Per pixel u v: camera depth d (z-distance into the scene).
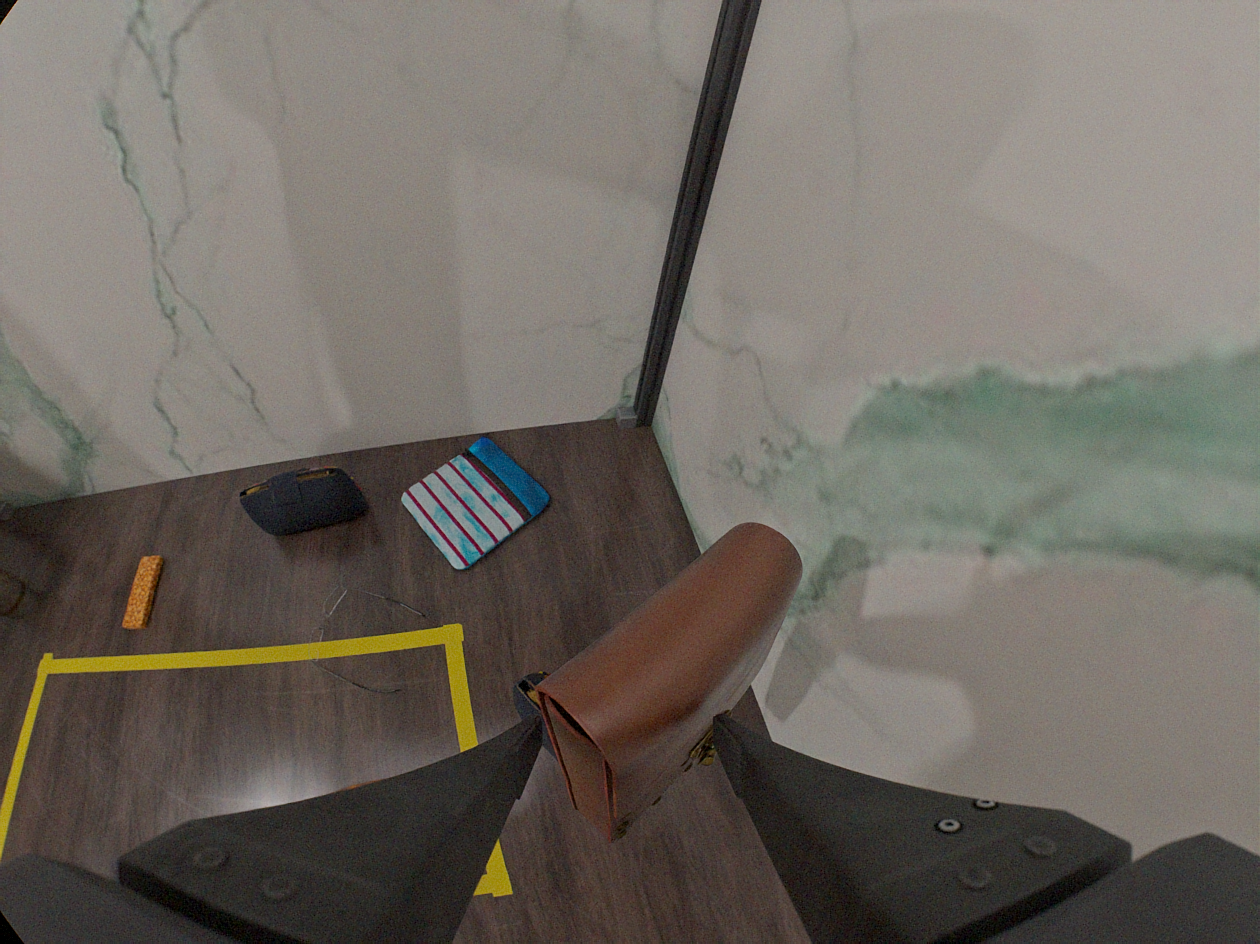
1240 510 0.081
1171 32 0.060
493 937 0.288
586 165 0.413
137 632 0.364
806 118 0.282
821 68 0.247
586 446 0.720
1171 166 0.081
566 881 0.343
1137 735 0.113
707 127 0.382
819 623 0.379
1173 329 0.100
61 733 0.244
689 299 0.555
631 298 0.579
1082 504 0.152
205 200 0.275
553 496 0.650
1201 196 0.075
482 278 0.488
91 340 0.298
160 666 0.353
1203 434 0.094
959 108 0.164
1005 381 0.188
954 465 0.230
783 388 0.395
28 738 0.218
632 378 0.705
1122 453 0.130
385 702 0.426
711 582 0.148
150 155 0.213
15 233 0.173
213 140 0.238
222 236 0.312
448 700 0.447
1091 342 0.138
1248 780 0.063
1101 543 0.142
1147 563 0.119
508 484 0.629
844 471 0.331
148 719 0.308
